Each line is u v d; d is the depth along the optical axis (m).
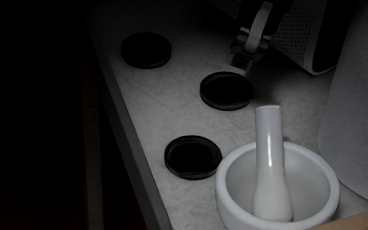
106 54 0.751
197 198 0.647
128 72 0.753
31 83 1.961
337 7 0.688
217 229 0.626
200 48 0.781
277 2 0.555
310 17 0.690
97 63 0.749
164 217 0.614
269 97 0.734
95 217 1.098
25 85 1.955
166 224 0.609
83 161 1.009
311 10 0.685
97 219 1.103
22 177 1.747
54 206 1.692
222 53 0.776
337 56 0.749
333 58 0.747
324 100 0.733
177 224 0.628
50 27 2.115
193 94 0.735
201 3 0.831
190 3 0.831
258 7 0.559
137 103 0.724
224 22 0.810
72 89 1.951
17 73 1.985
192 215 0.635
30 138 1.831
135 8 0.822
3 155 1.791
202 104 0.725
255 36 0.566
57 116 1.884
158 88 0.739
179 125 0.706
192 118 0.712
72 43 2.073
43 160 1.784
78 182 1.742
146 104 0.723
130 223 1.666
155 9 0.822
